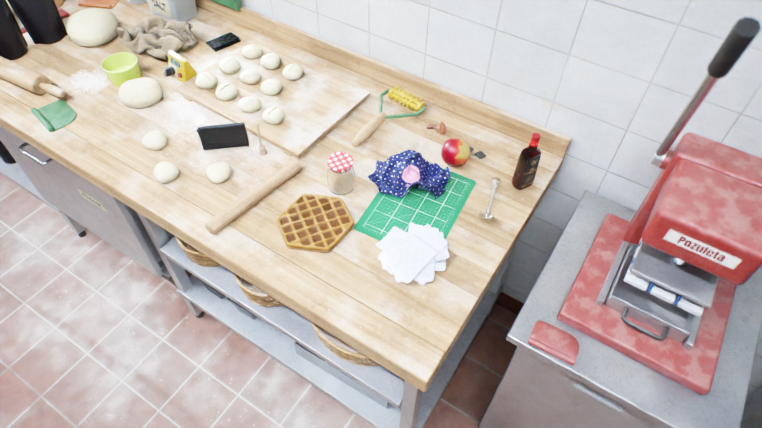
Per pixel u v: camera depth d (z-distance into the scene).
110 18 1.825
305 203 1.363
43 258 2.330
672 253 1.054
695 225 0.990
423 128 1.578
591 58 1.287
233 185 1.420
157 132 1.501
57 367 2.016
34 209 2.506
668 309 1.242
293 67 1.664
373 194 1.407
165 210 1.361
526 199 1.405
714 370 1.153
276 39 1.858
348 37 1.692
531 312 1.274
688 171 1.077
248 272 1.249
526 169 1.361
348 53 1.705
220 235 1.313
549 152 1.516
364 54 1.702
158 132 1.502
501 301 2.193
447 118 1.608
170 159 1.479
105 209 1.703
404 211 1.368
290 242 1.281
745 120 1.183
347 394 1.747
